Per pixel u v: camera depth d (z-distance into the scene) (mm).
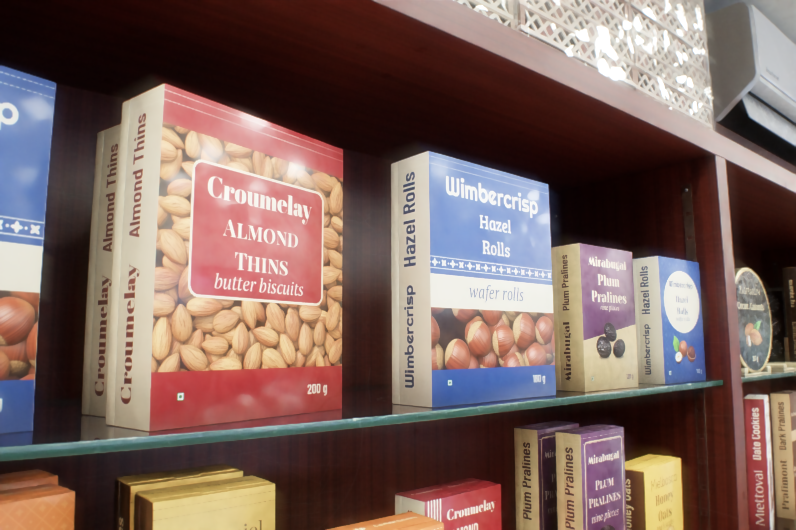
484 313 637
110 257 510
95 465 680
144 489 455
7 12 540
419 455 981
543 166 1047
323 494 863
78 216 697
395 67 671
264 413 495
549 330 708
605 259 800
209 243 466
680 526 843
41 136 427
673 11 1015
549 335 707
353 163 958
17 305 406
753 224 1554
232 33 592
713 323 957
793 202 1308
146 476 480
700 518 944
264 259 509
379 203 983
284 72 680
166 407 424
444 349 594
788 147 1939
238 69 671
